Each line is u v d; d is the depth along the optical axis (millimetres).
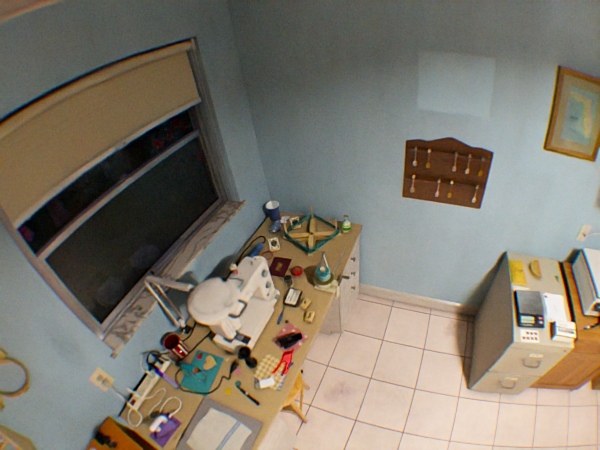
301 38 1242
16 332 578
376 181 1600
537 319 1047
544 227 1263
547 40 743
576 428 938
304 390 1701
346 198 1766
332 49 1224
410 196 1553
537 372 1087
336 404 1594
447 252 1685
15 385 534
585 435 860
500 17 798
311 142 1616
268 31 1274
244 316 1270
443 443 1245
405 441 1318
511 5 737
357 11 1057
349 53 1206
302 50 1283
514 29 799
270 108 1577
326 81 1346
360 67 1231
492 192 1315
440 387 1544
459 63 1019
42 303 686
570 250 1240
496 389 1336
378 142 1445
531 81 897
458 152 1273
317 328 1257
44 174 698
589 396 1056
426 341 1833
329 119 1478
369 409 1532
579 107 815
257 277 1222
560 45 720
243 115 1591
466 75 1037
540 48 785
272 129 1665
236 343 1160
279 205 2048
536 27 737
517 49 847
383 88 1252
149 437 873
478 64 980
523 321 1067
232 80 1435
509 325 1143
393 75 1191
